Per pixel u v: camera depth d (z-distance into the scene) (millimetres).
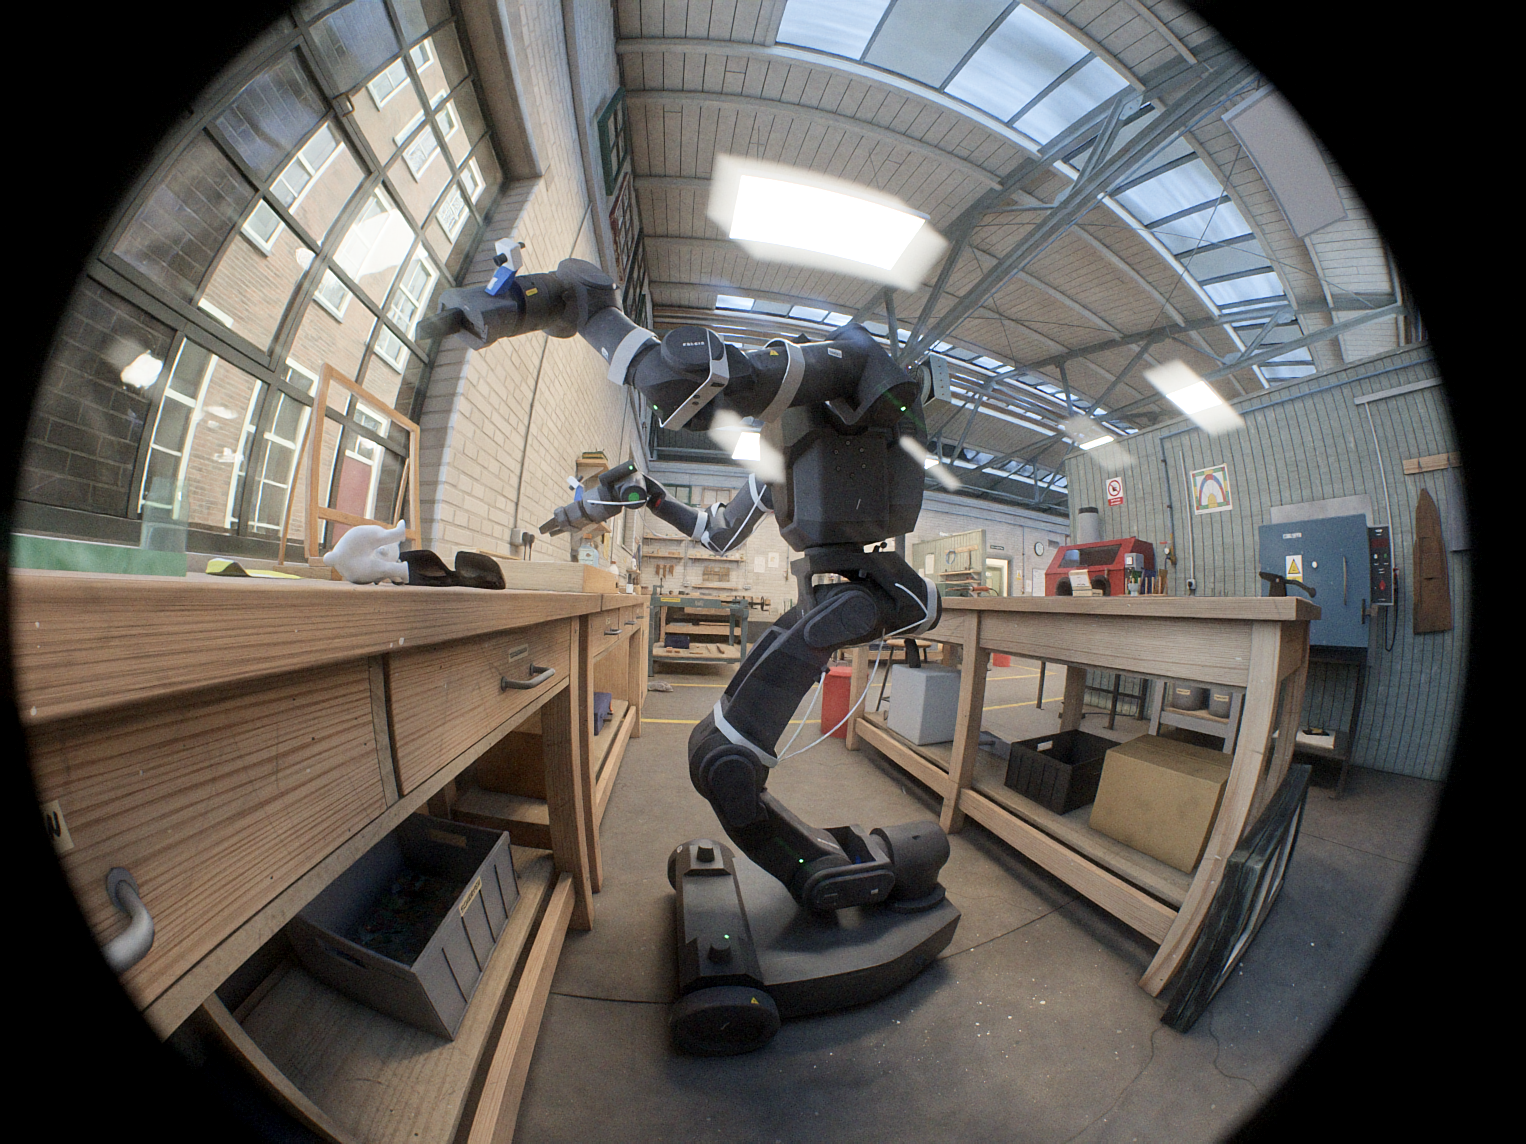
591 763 1001
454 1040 261
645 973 687
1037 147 1411
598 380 3089
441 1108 136
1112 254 2181
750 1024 491
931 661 6154
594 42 804
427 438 1102
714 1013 466
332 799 159
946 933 669
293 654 117
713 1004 471
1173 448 2044
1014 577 9315
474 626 322
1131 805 719
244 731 99
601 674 2738
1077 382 5748
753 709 722
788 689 730
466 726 367
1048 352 5049
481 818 940
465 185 841
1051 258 2785
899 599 752
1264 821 302
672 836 1346
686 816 1506
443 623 268
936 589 783
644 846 1260
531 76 628
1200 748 677
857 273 4147
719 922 702
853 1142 245
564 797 808
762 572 8382
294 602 119
